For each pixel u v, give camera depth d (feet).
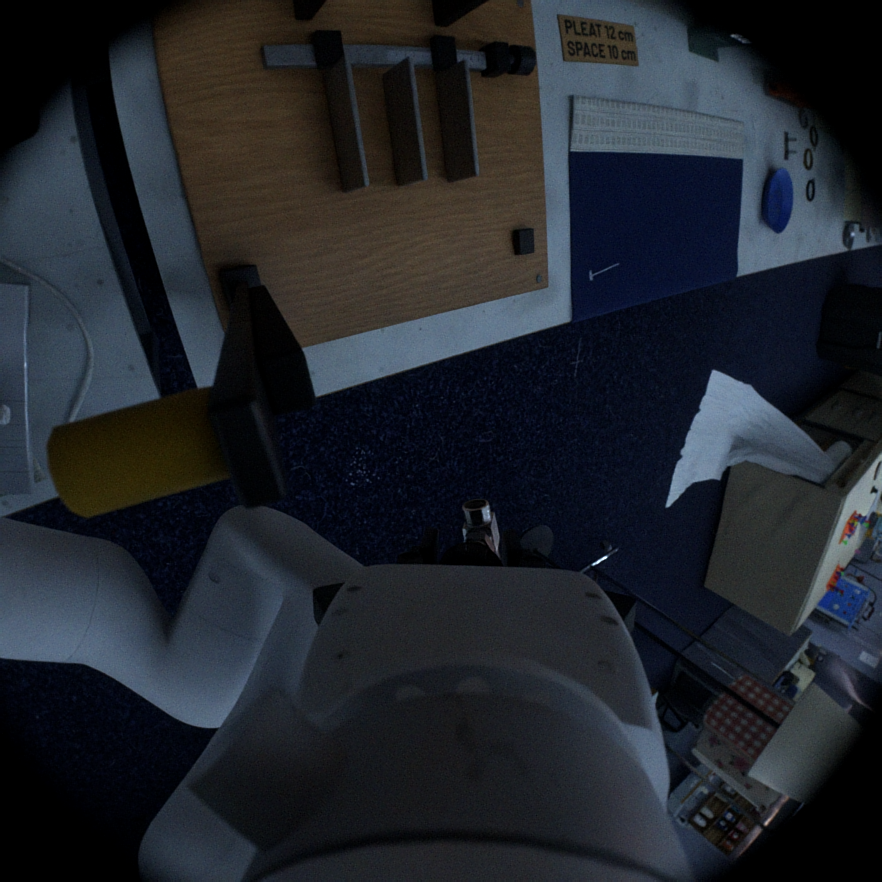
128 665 0.913
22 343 1.209
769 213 2.862
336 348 1.654
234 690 0.971
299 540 0.930
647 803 0.199
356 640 0.394
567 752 0.207
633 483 8.590
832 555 9.657
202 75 1.104
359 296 1.572
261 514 1.040
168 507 4.342
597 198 2.038
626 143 2.015
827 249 3.625
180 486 0.319
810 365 11.823
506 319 2.008
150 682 0.941
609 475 8.066
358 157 1.251
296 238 1.400
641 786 0.211
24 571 0.734
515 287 1.902
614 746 0.233
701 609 13.372
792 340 10.573
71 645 0.810
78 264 1.259
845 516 9.006
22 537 0.768
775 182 2.793
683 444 9.131
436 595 0.477
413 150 1.350
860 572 17.238
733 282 8.202
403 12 1.294
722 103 2.280
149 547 4.366
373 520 5.693
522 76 1.580
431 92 1.441
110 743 4.797
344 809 0.179
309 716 0.306
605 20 1.723
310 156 1.332
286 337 0.478
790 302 9.863
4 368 1.202
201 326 1.398
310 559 0.841
